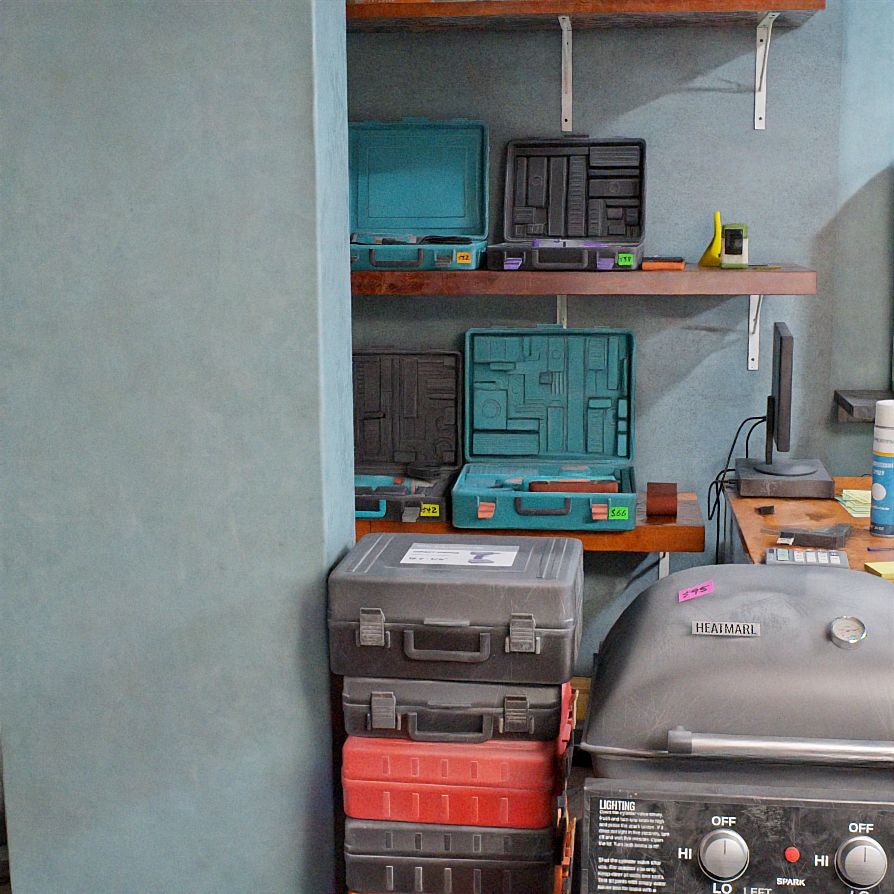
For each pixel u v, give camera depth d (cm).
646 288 324.5
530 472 353.5
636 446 371.5
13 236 220.5
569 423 366.1
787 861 179.7
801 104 351.5
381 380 373.9
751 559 265.3
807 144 353.1
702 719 183.8
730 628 187.5
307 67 211.0
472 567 215.6
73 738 234.8
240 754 231.8
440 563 218.0
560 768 215.7
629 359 364.0
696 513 346.4
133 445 224.6
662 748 184.6
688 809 181.9
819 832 179.4
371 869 215.3
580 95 357.2
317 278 216.4
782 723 182.2
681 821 182.0
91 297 220.9
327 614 214.0
